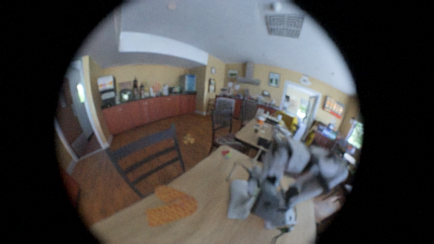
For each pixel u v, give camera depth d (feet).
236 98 9.681
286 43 2.108
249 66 7.969
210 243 0.296
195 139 5.996
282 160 0.279
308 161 0.199
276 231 0.271
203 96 10.323
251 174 0.486
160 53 4.267
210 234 0.372
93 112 2.098
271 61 5.610
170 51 4.654
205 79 9.164
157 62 6.070
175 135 1.562
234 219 0.494
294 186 0.348
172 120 8.984
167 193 0.677
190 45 5.499
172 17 1.675
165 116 8.685
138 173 2.827
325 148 3.361
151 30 2.259
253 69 8.002
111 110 3.891
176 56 5.435
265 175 0.332
